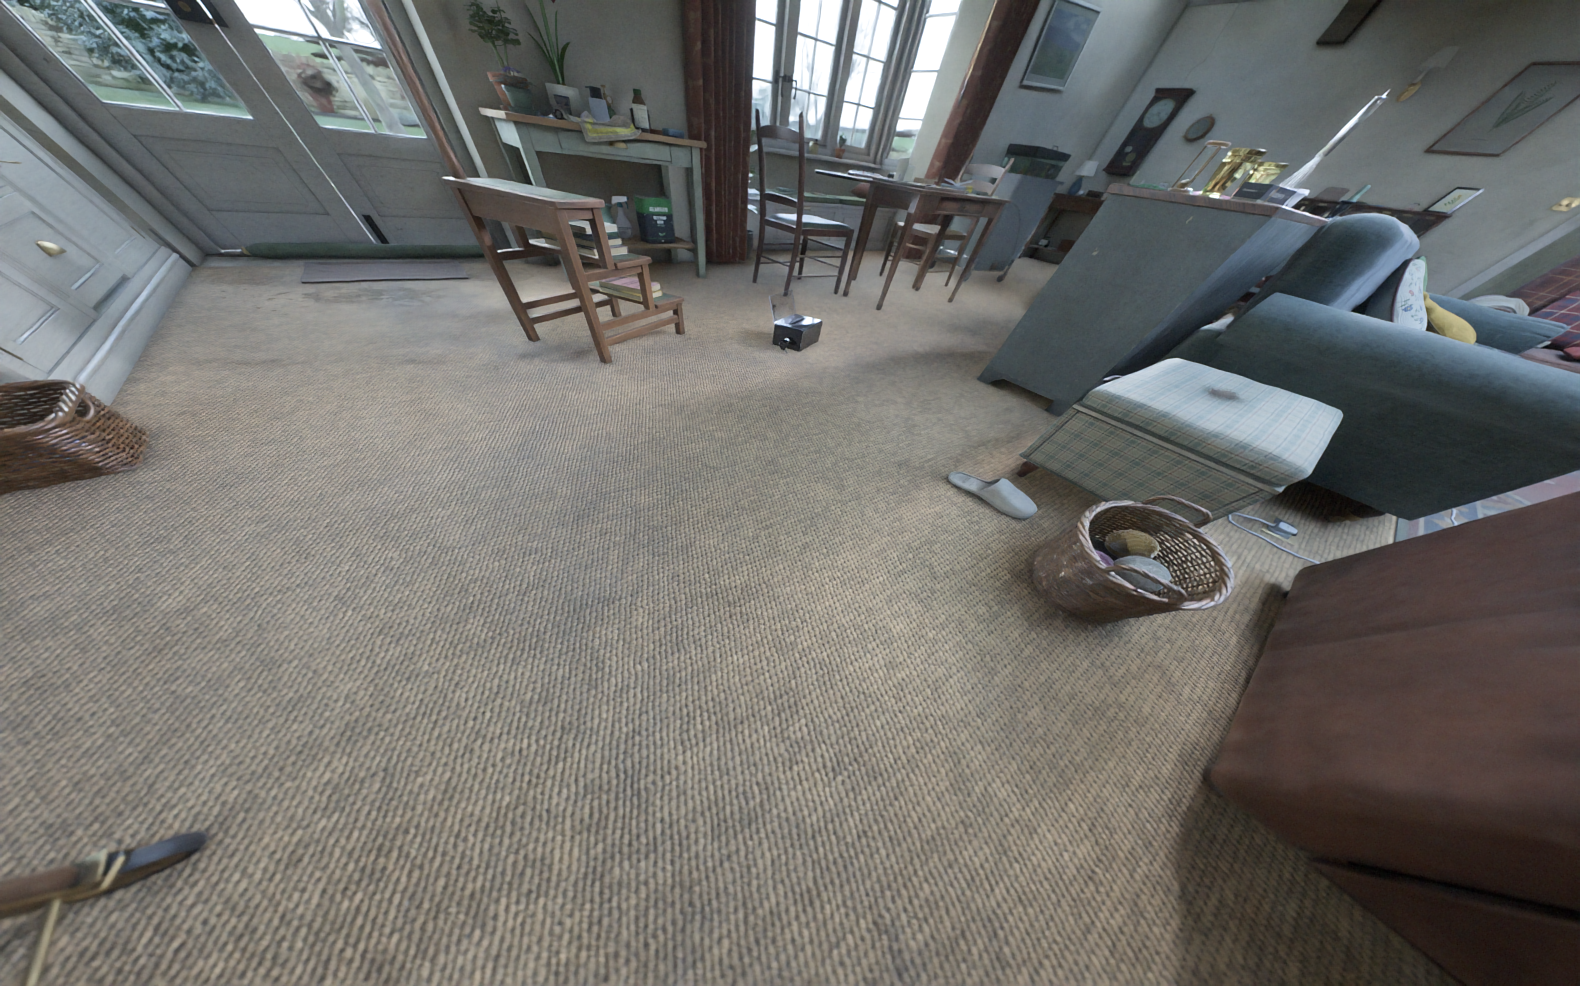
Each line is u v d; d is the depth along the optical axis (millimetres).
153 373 1094
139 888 418
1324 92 3084
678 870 476
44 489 773
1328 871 497
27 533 700
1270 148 3387
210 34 1456
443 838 473
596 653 658
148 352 1167
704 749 573
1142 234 1139
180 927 402
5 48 1289
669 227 2280
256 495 821
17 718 510
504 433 1075
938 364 1848
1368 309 1422
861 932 455
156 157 1594
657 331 1750
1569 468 864
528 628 677
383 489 874
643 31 1842
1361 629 644
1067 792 586
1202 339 1199
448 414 1110
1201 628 848
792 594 791
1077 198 4235
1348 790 444
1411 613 609
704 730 591
